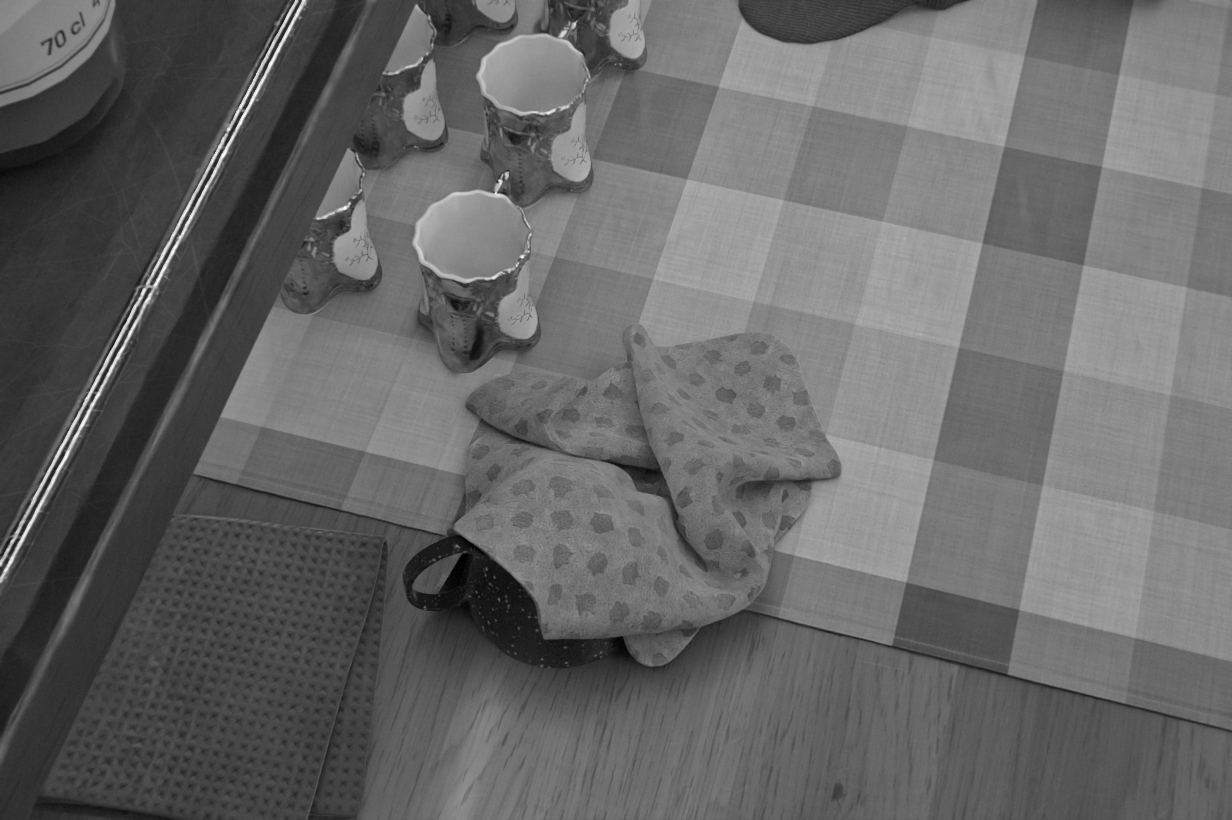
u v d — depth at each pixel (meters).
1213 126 1.166
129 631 0.956
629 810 0.921
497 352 1.055
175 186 0.608
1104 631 0.976
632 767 0.933
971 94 1.177
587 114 1.163
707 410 1.040
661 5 1.215
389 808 0.920
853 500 1.016
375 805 0.920
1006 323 1.082
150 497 0.559
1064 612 0.981
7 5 0.553
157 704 0.935
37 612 0.524
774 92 1.175
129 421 0.559
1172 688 0.959
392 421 1.039
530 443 1.014
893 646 0.970
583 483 0.932
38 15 0.563
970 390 1.056
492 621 0.949
